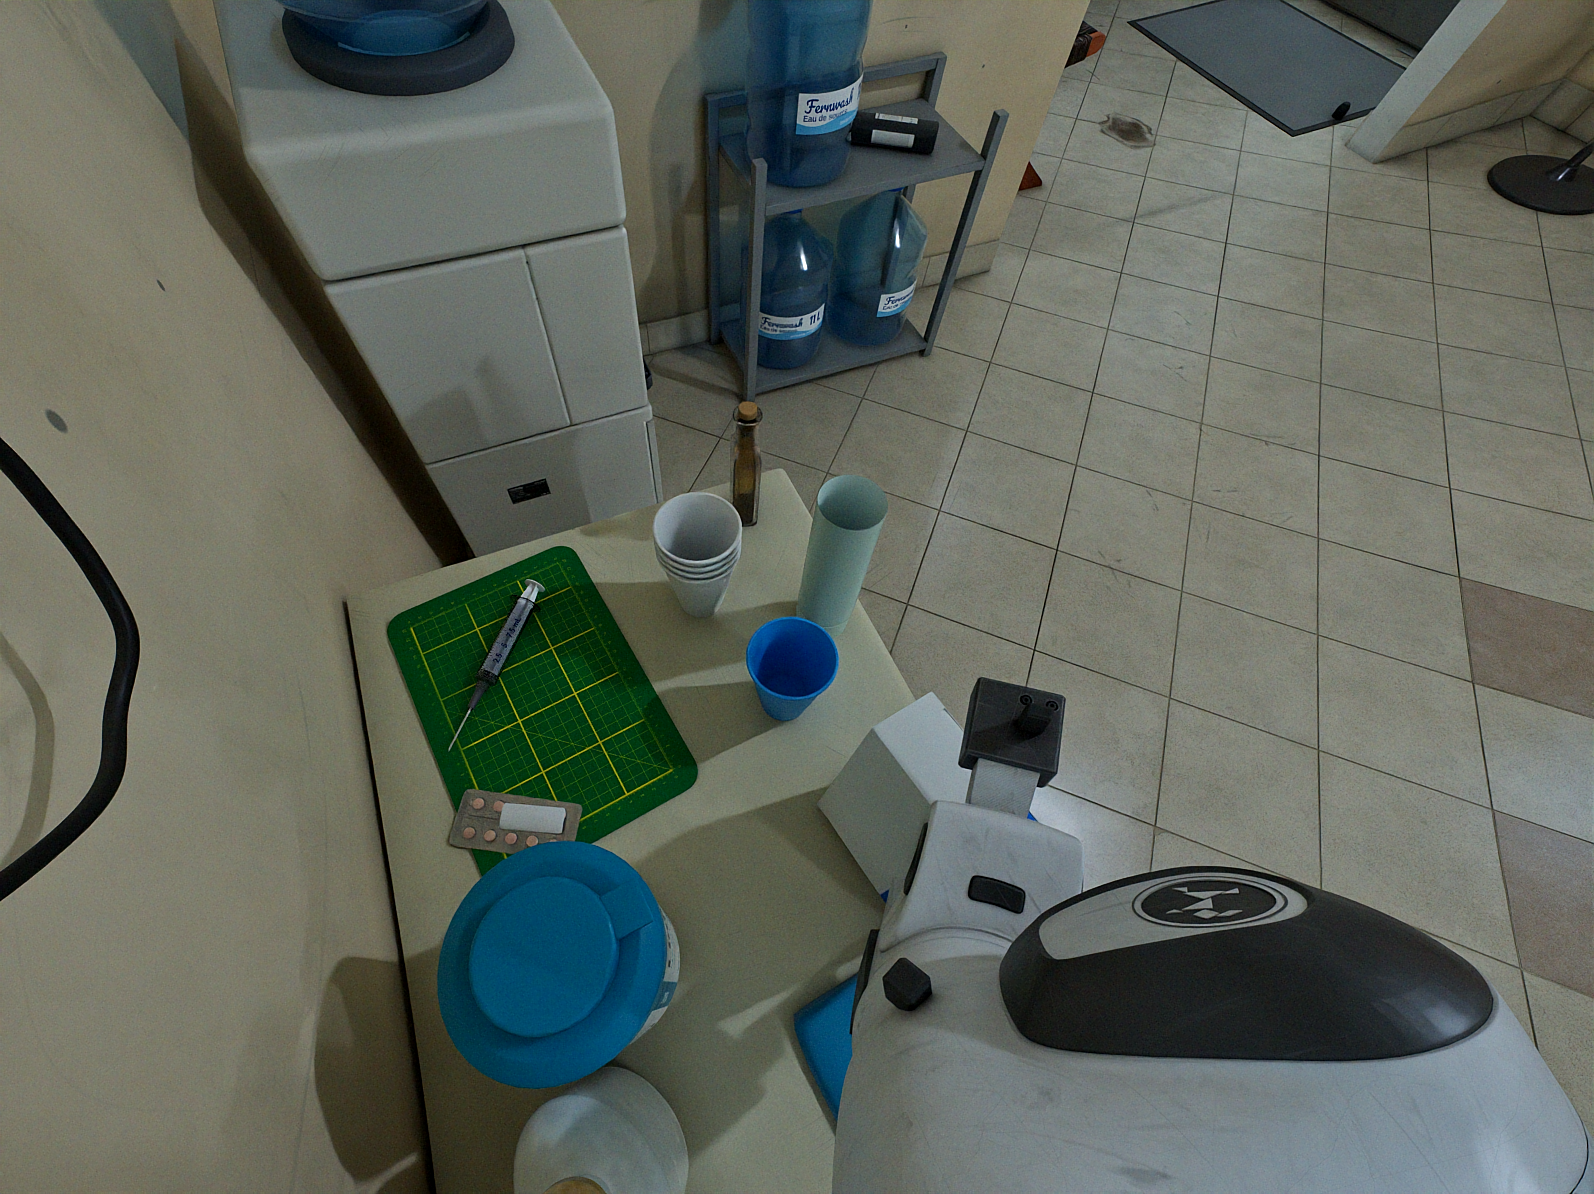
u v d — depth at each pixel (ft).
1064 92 8.849
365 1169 1.172
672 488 5.487
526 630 1.934
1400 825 4.363
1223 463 5.829
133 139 1.774
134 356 1.362
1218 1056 0.513
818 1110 1.419
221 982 0.984
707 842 1.676
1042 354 6.432
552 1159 0.958
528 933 0.998
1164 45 9.456
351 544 2.250
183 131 2.158
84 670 0.941
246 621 1.398
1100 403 6.137
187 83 2.395
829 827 1.703
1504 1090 0.475
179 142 2.084
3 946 0.722
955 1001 0.684
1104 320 6.704
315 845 1.355
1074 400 6.145
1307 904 0.585
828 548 1.565
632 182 4.938
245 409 1.787
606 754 1.767
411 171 2.054
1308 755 4.566
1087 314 6.740
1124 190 7.815
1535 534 5.536
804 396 6.046
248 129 1.932
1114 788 4.408
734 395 6.022
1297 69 9.137
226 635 1.307
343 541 2.180
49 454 1.034
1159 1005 0.545
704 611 1.941
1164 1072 0.522
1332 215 7.634
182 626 1.183
